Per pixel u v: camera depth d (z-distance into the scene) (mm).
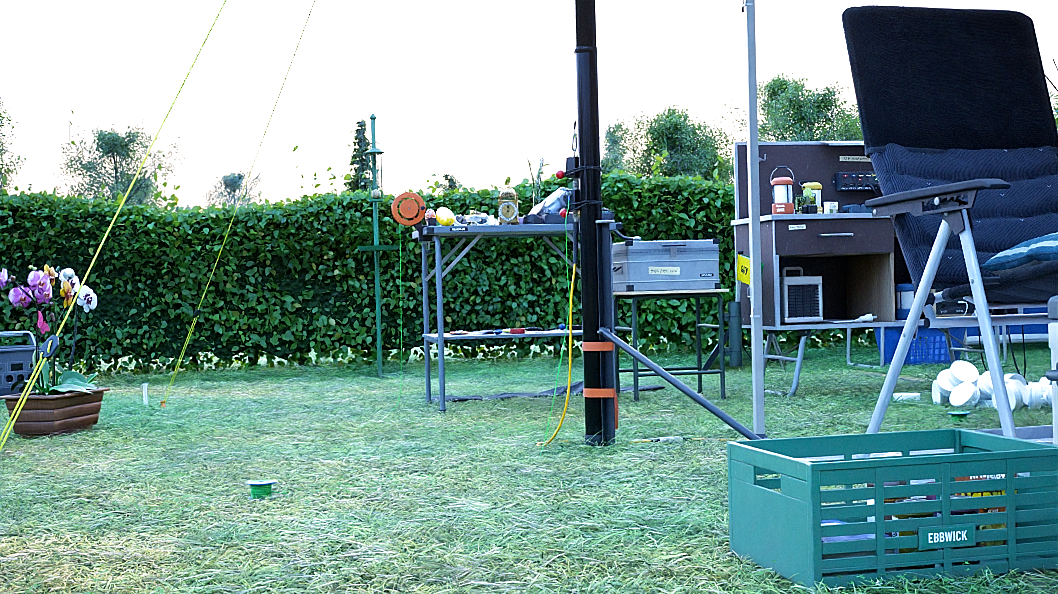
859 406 5141
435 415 5302
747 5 3935
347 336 8071
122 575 2444
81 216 7821
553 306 8264
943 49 3464
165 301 7910
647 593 2195
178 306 7924
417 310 8167
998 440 2457
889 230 5663
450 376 7654
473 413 5283
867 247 5646
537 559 2462
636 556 2419
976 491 2225
